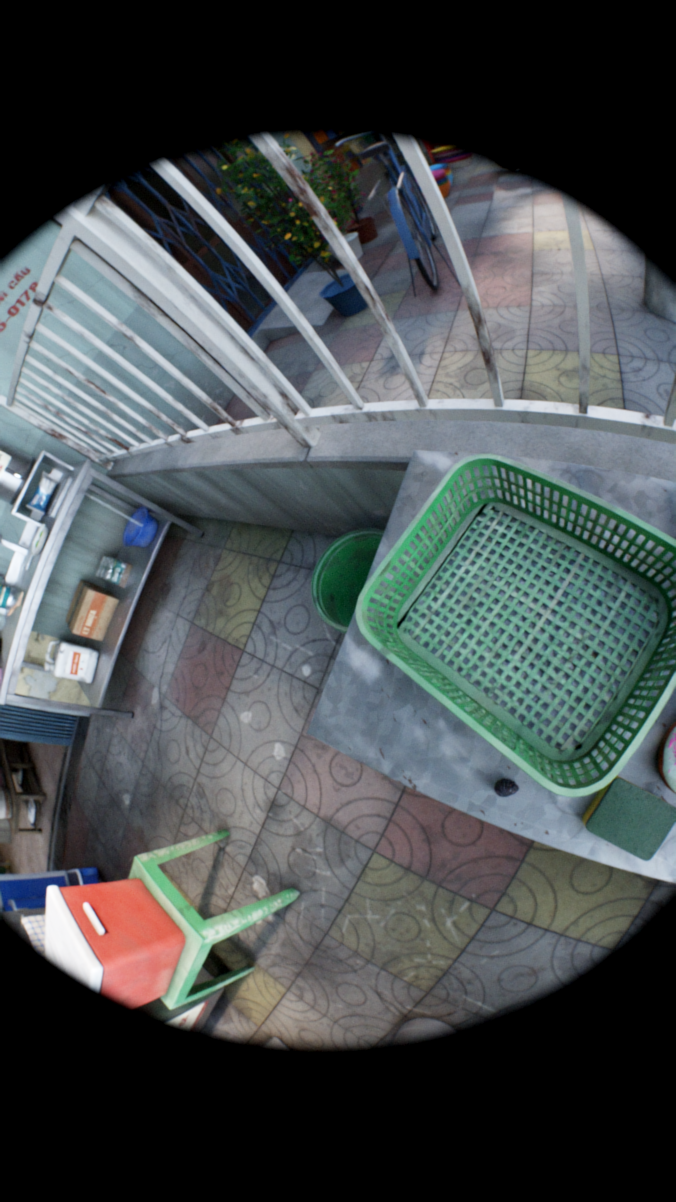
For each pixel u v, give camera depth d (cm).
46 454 119.2
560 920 53.3
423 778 38.3
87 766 181.0
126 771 157.0
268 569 145.9
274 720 120.4
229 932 67.1
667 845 20.3
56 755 212.3
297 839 100.0
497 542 43.1
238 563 157.3
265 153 18.0
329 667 116.1
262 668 130.7
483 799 33.8
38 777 227.0
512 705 35.7
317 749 108.2
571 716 31.7
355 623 50.4
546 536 39.3
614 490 35.9
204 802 124.3
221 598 155.8
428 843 80.7
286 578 138.9
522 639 37.5
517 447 53.5
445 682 38.6
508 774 33.5
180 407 84.4
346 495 92.9
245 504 135.4
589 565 35.4
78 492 122.8
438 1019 52.1
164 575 189.4
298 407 68.7
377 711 44.4
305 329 46.0
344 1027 61.4
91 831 161.6
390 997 62.3
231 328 49.6
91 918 50.5
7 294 89.9
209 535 177.4
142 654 177.8
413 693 42.7
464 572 44.3
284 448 86.3
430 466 52.2
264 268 36.4
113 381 77.3
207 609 158.7
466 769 36.2
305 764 108.5
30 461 117.7
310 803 102.7
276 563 144.5
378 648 38.2
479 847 73.5
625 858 22.5
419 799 86.9
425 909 72.6
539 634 36.6
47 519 131.1
